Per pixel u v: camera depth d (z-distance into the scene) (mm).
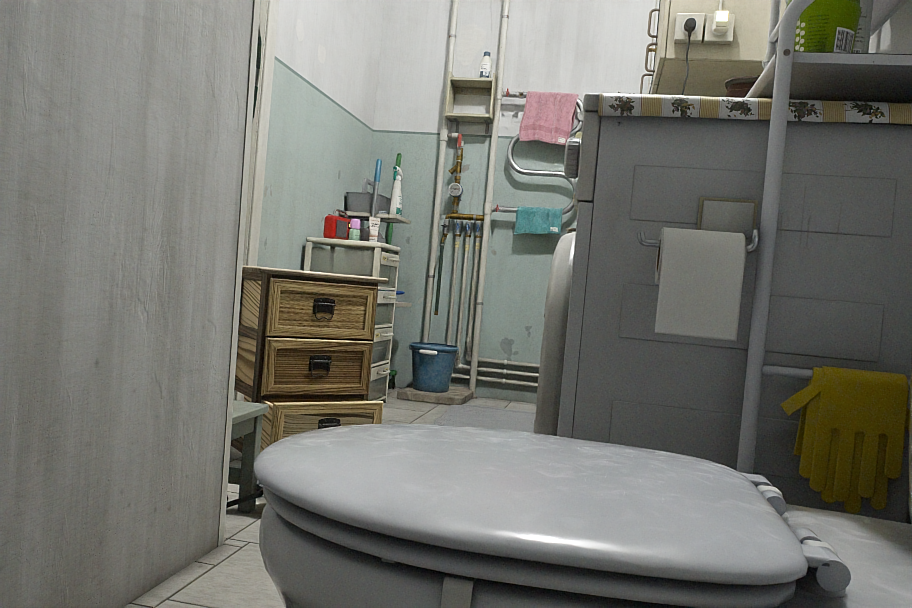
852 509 898
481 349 3977
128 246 1158
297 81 3082
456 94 3998
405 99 4057
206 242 1383
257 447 1748
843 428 896
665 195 995
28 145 946
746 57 2327
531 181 3925
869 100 1101
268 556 548
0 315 921
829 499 903
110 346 1133
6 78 904
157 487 1284
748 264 976
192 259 1340
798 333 963
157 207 1225
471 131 3987
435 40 4025
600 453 677
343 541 487
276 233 3018
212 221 1399
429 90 4031
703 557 444
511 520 472
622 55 3834
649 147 1000
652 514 501
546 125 3813
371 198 3683
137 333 1196
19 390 960
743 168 977
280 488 527
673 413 993
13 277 937
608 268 1011
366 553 496
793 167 965
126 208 1147
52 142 986
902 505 941
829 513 707
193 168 1323
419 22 4042
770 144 920
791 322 965
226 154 1432
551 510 493
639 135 1003
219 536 1511
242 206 1504
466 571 454
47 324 1000
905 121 926
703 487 585
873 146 947
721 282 878
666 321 890
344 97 3625
